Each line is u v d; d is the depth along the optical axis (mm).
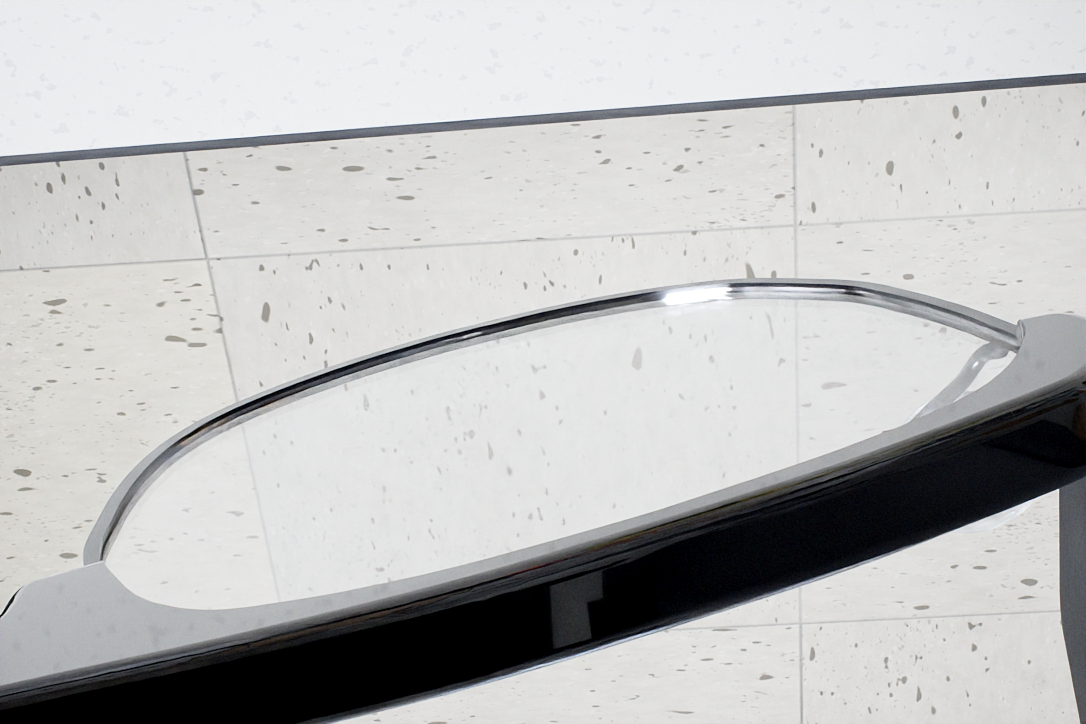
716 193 1329
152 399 1430
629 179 1323
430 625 117
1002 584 1524
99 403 1432
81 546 1509
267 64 360
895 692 1590
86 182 1327
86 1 353
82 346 1404
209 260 1362
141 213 1341
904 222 1340
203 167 1320
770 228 1344
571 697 1596
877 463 122
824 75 360
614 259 1359
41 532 1502
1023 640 1557
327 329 1394
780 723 1611
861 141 1305
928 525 123
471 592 117
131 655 117
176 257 1361
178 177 1325
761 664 1574
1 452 1458
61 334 1398
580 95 363
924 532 123
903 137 1303
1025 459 125
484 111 365
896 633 1554
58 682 116
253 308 1384
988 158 1312
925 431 124
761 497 120
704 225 1343
